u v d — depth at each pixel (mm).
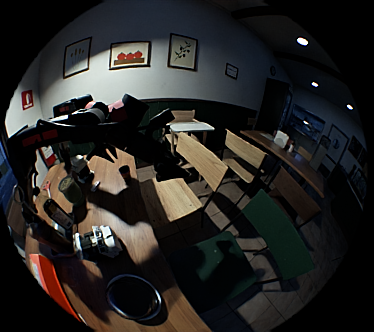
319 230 636
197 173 1645
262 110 2023
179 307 116
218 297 254
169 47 736
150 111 1197
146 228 295
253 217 412
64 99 549
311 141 2272
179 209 674
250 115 2045
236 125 2037
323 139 490
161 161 193
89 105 207
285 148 993
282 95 1393
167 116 206
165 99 1171
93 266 156
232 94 1528
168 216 628
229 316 240
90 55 419
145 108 185
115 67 669
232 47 906
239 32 677
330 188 1387
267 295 309
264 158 667
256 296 349
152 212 638
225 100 1557
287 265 183
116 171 477
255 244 814
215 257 440
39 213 174
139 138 210
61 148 373
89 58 435
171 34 609
